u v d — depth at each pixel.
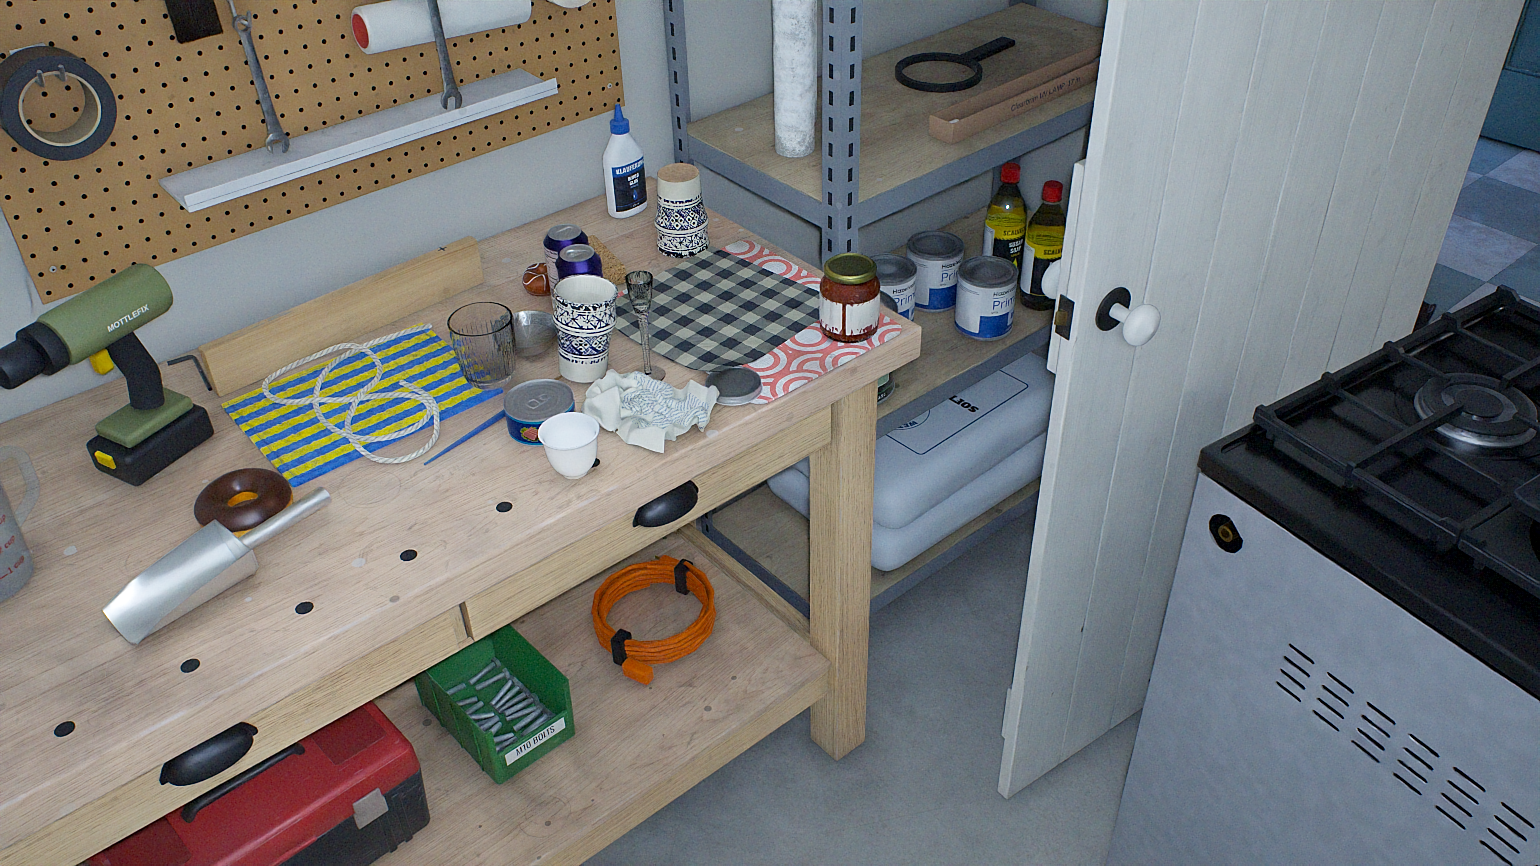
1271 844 1.664
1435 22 1.723
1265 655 1.547
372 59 1.679
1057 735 2.156
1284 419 1.570
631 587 2.234
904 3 2.314
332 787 1.708
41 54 1.384
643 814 1.962
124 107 1.506
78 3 1.425
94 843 1.297
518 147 1.918
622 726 2.008
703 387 1.601
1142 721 1.807
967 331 2.344
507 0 1.703
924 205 2.623
